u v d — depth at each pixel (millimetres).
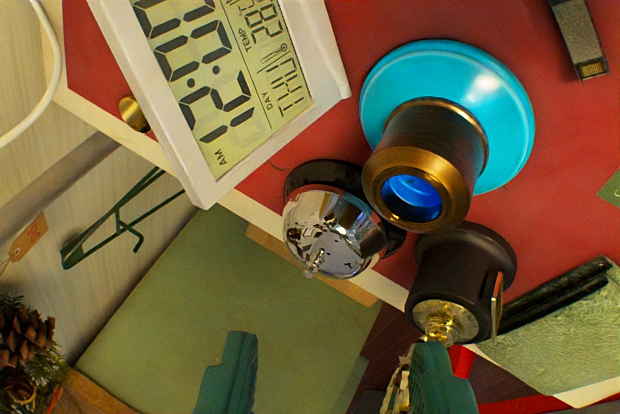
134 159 672
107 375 816
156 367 853
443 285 256
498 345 309
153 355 864
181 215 1039
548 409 428
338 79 240
